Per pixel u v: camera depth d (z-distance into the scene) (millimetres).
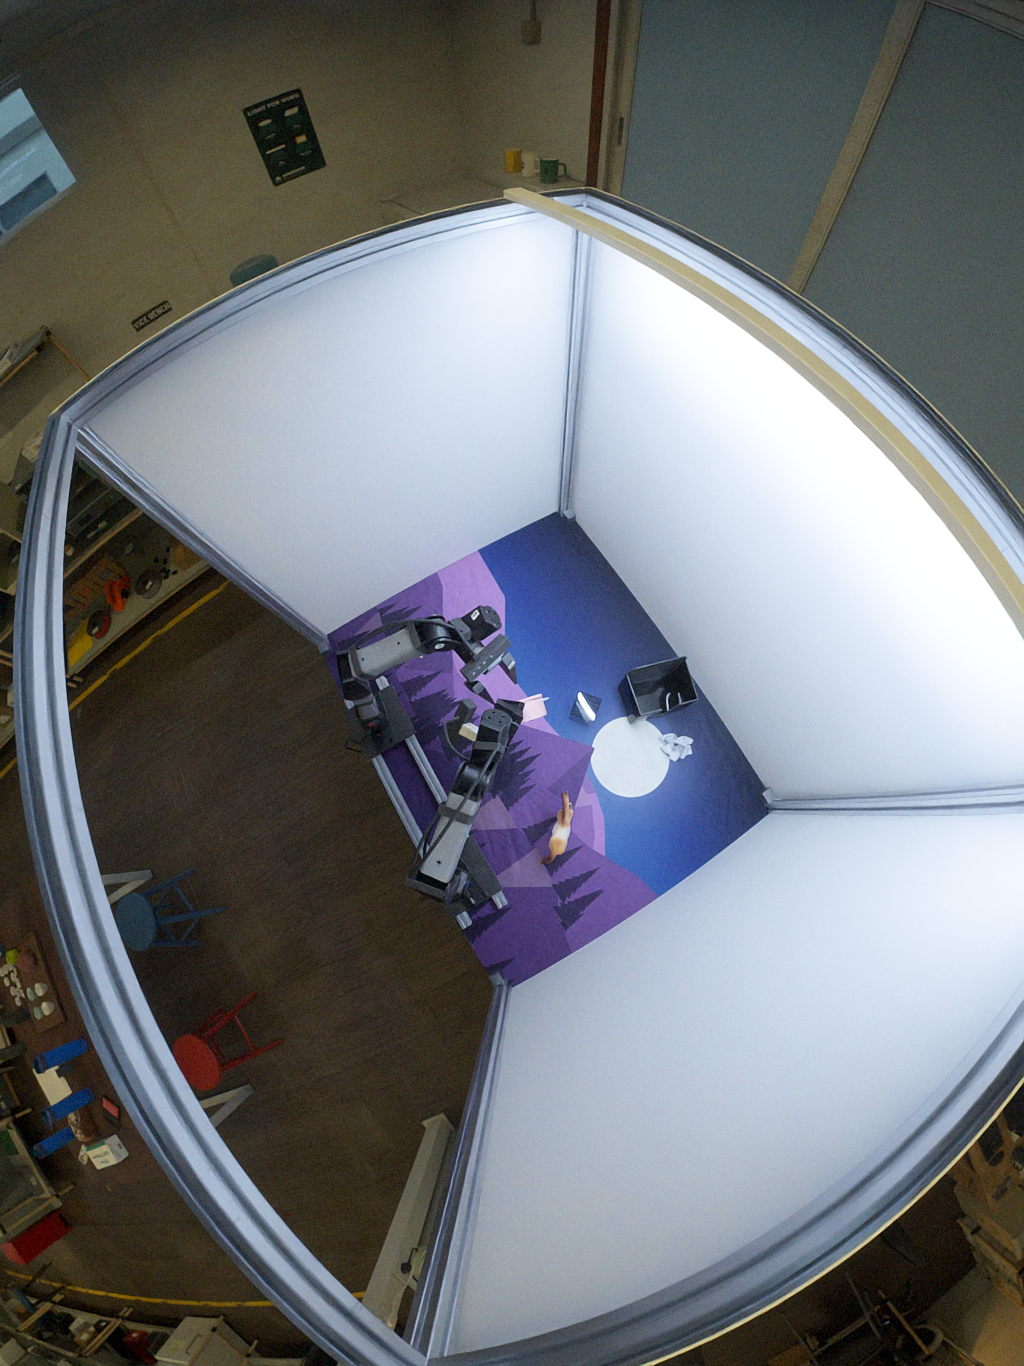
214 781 1989
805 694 865
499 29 610
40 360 1025
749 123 550
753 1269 146
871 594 581
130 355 385
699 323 561
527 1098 558
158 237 982
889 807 714
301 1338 898
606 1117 438
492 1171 410
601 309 724
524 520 1457
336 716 2092
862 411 303
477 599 1411
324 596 1204
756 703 1071
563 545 1469
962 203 347
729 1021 503
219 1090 1511
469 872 1131
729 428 660
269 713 2094
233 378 537
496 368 830
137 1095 165
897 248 538
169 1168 149
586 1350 118
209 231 1109
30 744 232
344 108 894
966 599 426
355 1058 1626
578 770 1261
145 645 2209
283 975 1730
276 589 1052
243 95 634
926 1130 173
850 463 492
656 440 858
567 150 977
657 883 1171
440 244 518
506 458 1126
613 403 905
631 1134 386
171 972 1689
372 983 1740
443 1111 1560
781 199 677
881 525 501
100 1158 737
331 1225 1293
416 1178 1144
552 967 1091
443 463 1018
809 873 748
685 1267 185
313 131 936
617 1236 246
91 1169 747
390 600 1412
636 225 482
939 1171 144
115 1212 1070
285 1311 114
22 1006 950
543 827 1217
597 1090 504
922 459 290
